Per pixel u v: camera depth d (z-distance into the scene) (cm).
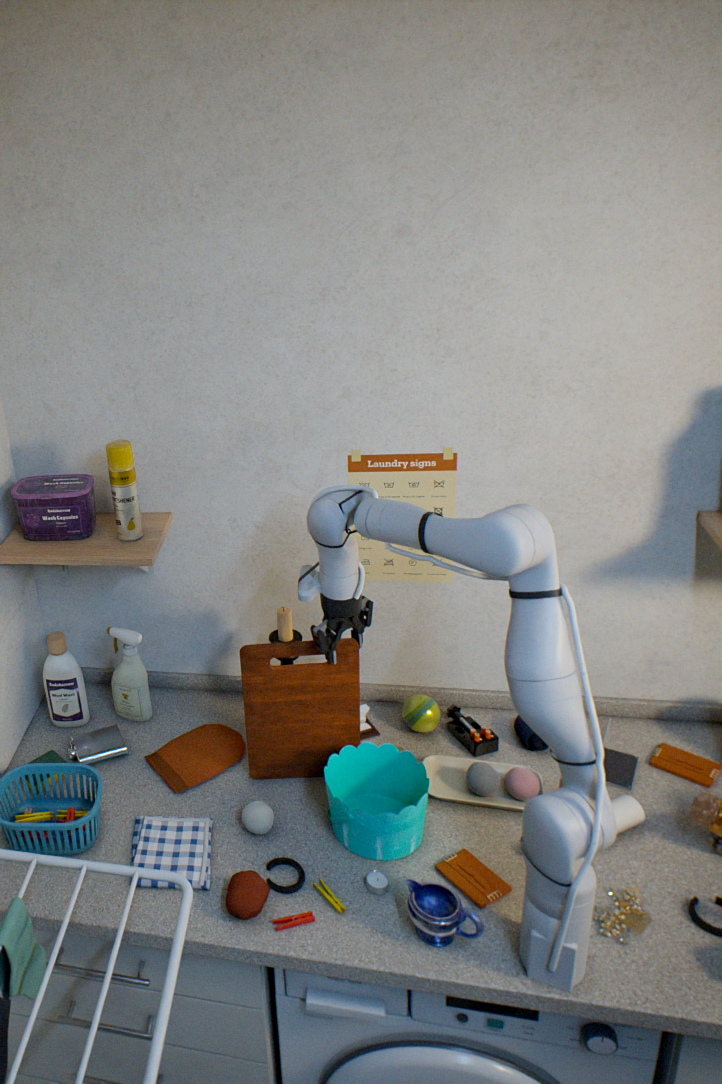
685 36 132.5
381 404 169.3
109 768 188.3
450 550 124.9
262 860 159.9
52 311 180.5
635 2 132.4
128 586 204.2
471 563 122.3
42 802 180.2
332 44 146.1
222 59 151.7
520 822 159.6
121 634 194.2
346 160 152.9
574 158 143.1
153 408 183.3
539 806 121.9
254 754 176.2
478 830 159.3
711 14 130.5
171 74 155.0
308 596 154.4
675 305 148.0
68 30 156.8
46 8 156.3
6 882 163.5
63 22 156.5
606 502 165.0
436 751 179.2
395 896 148.9
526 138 143.9
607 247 147.2
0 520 191.5
